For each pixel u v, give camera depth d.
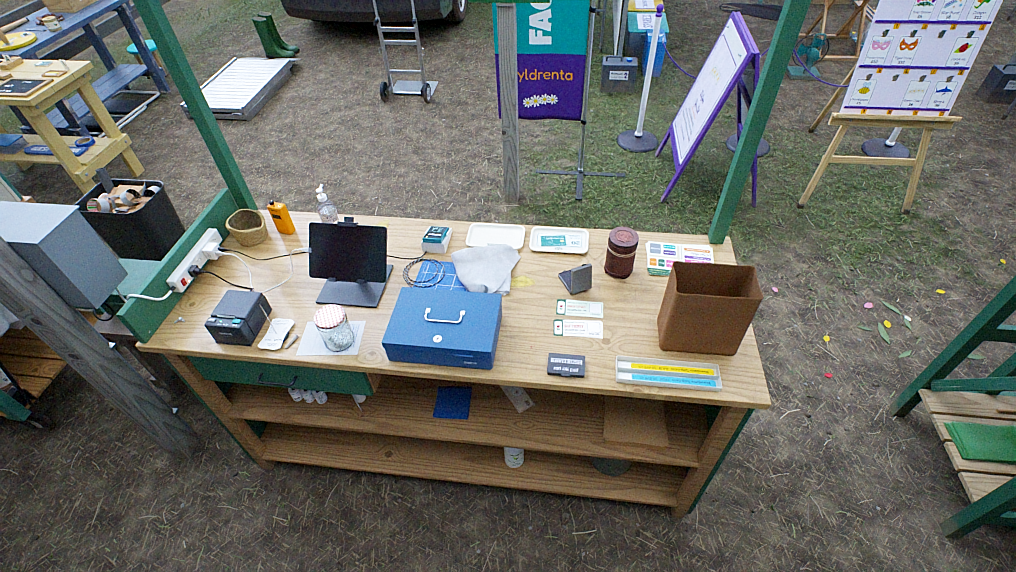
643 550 1.934
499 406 1.851
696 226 3.190
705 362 1.424
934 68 2.734
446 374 1.427
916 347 2.519
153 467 2.225
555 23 2.925
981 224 3.115
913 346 2.524
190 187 3.660
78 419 2.399
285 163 3.833
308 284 1.684
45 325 1.585
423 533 2.001
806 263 2.938
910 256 2.949
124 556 1.980
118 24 4.809
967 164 3.540
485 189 3.522
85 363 1.730
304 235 1.855
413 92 4.485
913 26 2.647
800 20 1.232
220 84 4.519
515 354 1.464
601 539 1.965
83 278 1.591
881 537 1.937
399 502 2.087
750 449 2.191
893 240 3.045
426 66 4.907
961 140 3.744
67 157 3.238
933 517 1.979
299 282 1.691
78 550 2.001
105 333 2.101
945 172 3.485
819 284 2.825
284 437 2.169
